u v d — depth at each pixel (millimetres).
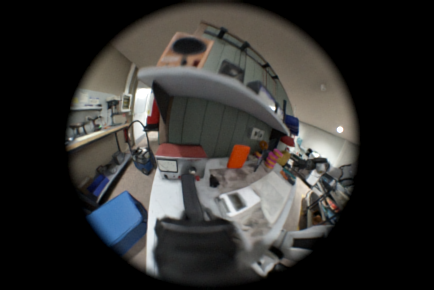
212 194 218
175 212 115
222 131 418
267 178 317
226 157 494
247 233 64
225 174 333
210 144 428
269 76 314
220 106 351
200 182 263
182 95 247
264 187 252
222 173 337
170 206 128
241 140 496
